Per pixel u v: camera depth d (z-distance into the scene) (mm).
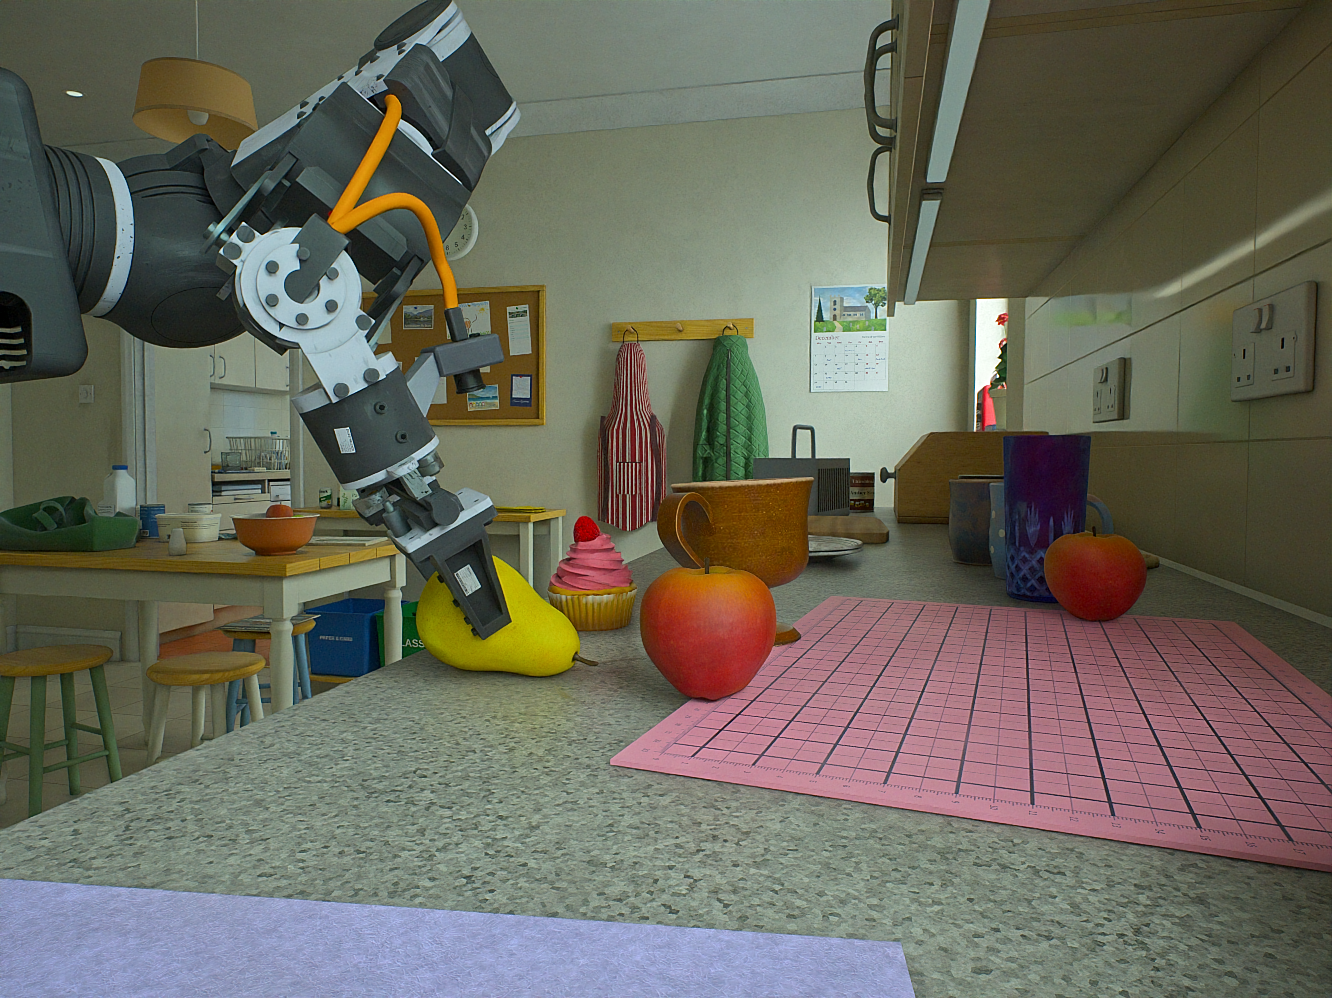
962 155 1078
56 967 210
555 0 2867
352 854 276
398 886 256
